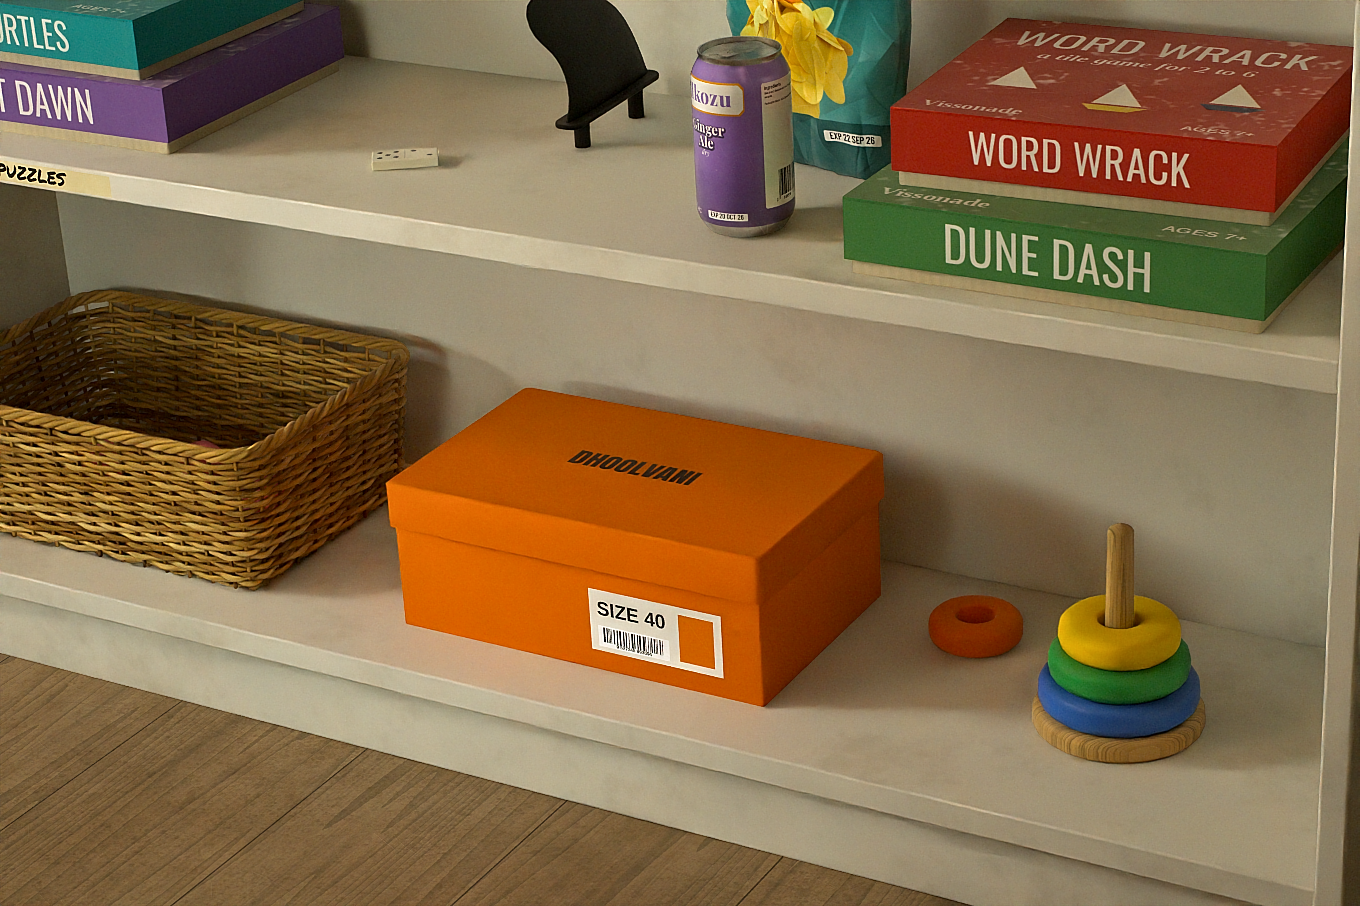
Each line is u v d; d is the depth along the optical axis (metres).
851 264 1.861
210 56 2.181
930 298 1.801
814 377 2.245
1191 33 1.925
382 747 2.218
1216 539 2.121
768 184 1.896
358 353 2.423
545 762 2.139
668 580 2.066
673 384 2.315
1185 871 1.870
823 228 1.924
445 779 2.180
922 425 2.212
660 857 2.066
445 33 2.295
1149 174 1.754
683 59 2.192
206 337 2.498
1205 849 1.875
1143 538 2.152
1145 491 2.136
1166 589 2.159
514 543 2.125
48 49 2.162
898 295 1.811
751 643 2.055
